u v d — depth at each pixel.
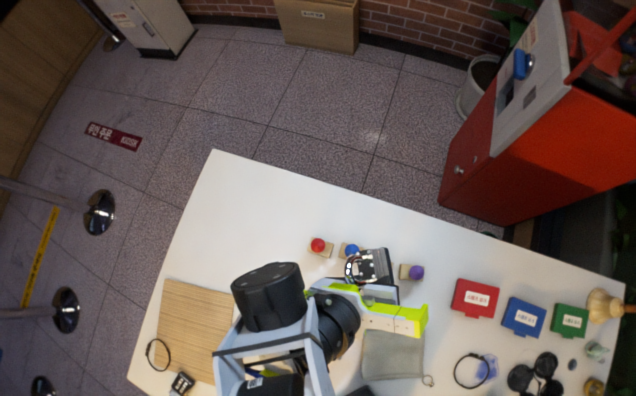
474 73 1.166
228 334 0.190
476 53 1.297
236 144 1.460
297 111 1.476
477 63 1.181
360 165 1.358
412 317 0.243
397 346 0.450
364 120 1.422
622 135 0.396
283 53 1.608
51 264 1.399
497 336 0.444
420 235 0.512
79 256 1.390
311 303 0.215
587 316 0.413
